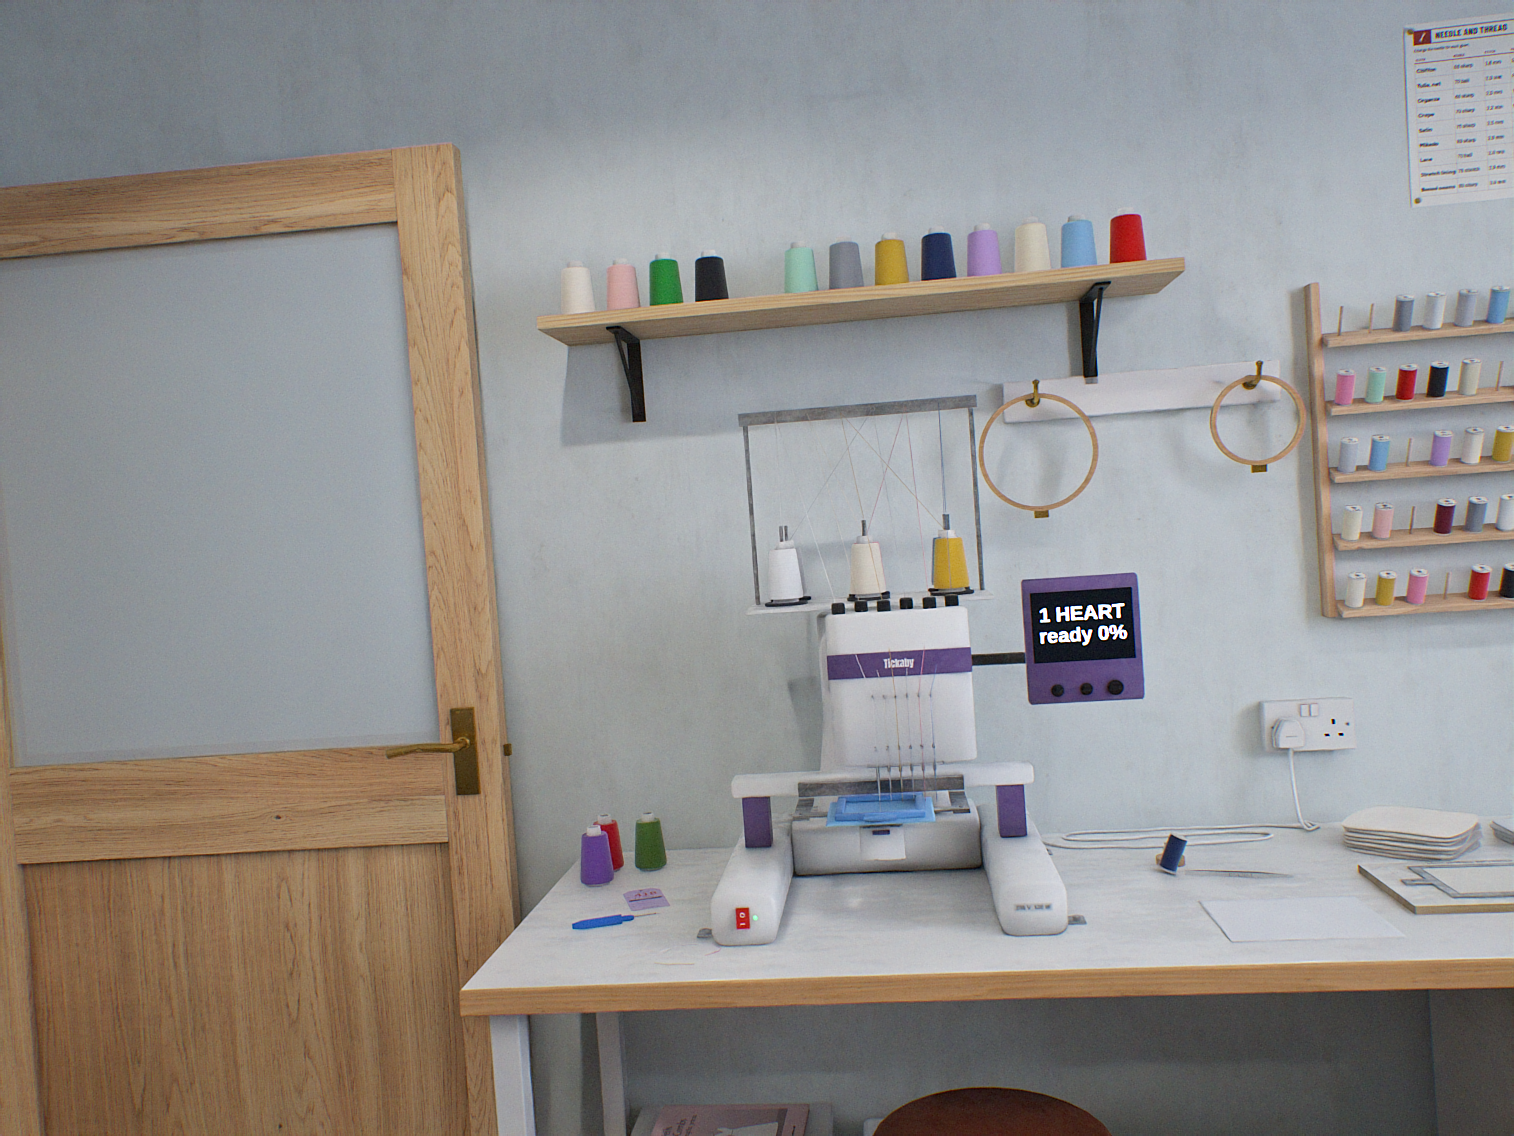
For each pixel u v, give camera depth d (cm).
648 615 227.7
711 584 226.2
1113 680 177.2
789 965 163.8
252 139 231.3
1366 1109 218.6
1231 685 217.7
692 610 226.8
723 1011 229.5
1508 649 212.9
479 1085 217.6
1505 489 211.8
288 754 218.5
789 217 221.9
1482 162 209.8
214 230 215.7
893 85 219.1
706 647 226.9
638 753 229.0
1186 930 166.7
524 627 230.2
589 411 227.1
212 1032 223.7
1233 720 217.9
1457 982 150.5
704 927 181.9
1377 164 211.6
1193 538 217.3
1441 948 154.6
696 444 225.4
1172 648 218.5
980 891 189.7
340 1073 221.6
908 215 219.8
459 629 214.4
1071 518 219.2
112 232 217.5
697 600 226.6
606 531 227.8
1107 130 215.7
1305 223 213.1
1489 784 214.1
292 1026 222.1
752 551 203.6
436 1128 220.2
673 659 227.6
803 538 224.2
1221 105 213.7
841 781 191.4
